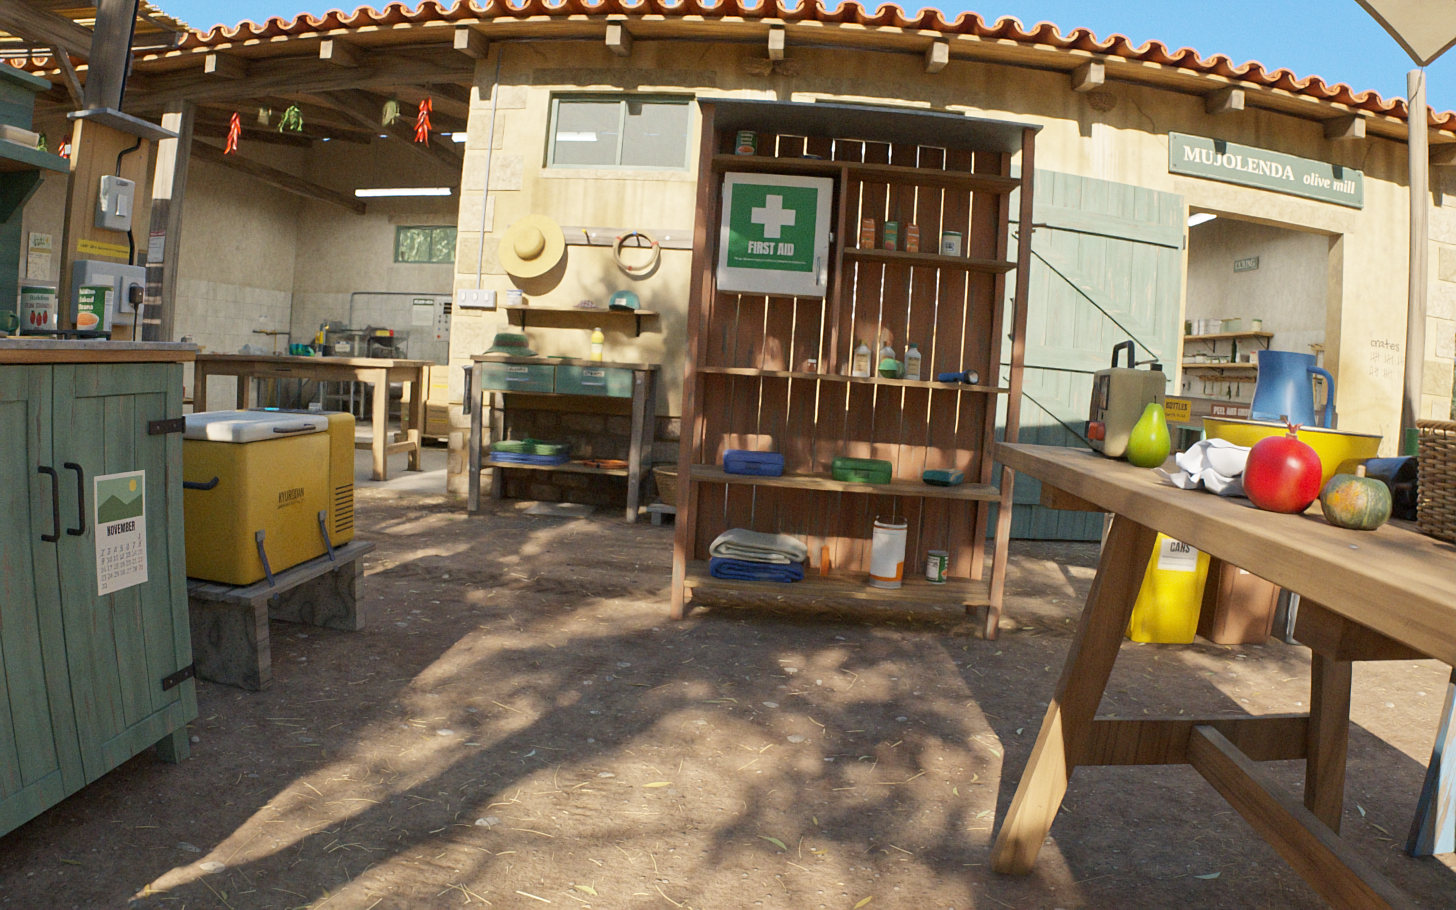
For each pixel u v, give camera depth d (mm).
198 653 2014
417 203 10872
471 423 4843
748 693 2391
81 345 1199
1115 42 4613
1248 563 689
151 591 1459
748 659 2686
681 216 5184
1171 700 2425
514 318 5280
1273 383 1294
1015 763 1991
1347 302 5055
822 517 3367
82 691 1234
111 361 1288
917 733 2167
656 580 3614
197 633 2009
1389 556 582
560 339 5282
